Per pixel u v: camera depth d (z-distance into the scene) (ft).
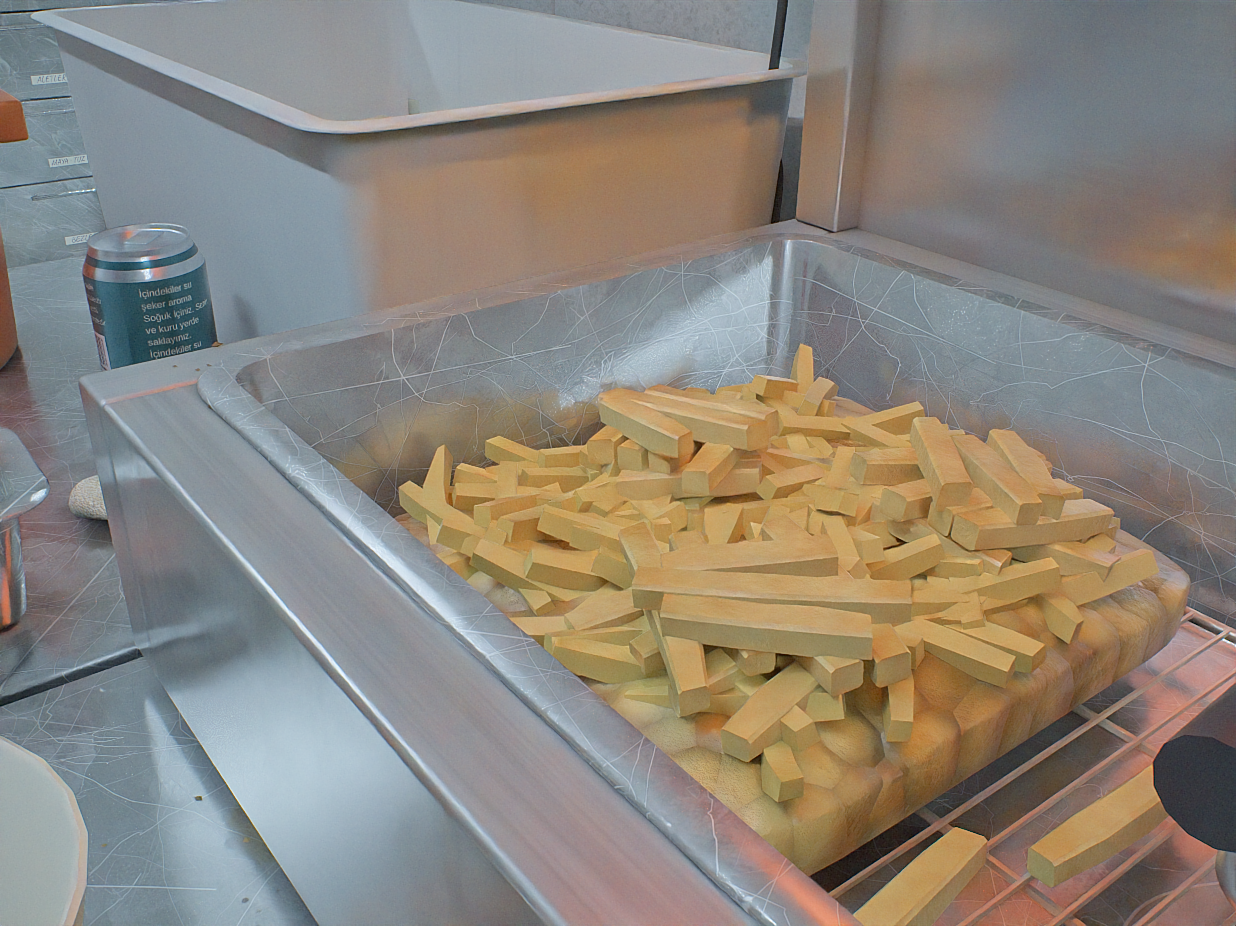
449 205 1.916
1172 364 1.490
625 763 0.821
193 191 2.396
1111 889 1.143
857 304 1.885
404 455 1.629
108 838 1.363
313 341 1.520
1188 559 1.523
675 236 2.246
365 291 1.904
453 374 1.638
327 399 1.534
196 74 2.117
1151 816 1.115
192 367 1.467
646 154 2.118
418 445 1.638
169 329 2.169
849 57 1.883
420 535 1.442
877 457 1.421
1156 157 1.582
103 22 2.988
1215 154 1.519
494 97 3.155
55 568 1.872
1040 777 1.281
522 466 1.556
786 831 1.025
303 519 1.137
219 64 3.191
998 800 1.249
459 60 3.254
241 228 2.228
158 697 1.590
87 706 1.572
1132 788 1.132
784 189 2.618
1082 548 1.333
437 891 0.866
